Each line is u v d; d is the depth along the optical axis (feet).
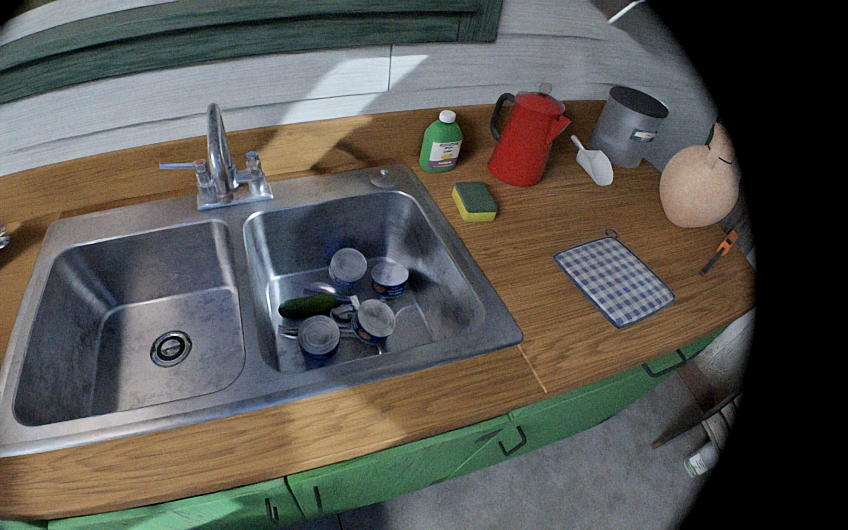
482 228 2.358
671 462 3.991
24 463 1.398
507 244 2.264
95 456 1.442
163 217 2.415
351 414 1.582
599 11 2.359
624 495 3.808
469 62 2.510
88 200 2.482
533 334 1.840
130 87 2.099
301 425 1.551
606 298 1.944
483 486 3.979
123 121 2.226
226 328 2.600
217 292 2.810
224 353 2.471
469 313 2.079
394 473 2.547
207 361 2.432
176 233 2.400
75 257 2.300
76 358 2.201
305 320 2.457
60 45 1.704
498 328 1.856
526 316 1.912
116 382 2.321
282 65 2.249
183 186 2.614
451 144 2.583
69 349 2.149
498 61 2.547
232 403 1.601
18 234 2.343
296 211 2.518
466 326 2.127
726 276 2.104
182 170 2.519
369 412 1.587
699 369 4.504
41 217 2.455
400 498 3.921
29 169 2.225
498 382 1.674
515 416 2.214
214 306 2.724
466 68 2.538
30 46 1.649
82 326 2.357
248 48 2.076
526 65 2.613
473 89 2.696
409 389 1.655
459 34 2.293
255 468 1.437
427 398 1.628
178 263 2.579
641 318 1.868
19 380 1.653
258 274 2.601
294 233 2.649
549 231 2.348
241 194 2.501
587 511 3.736
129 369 2.384
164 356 2.450
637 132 2.656
